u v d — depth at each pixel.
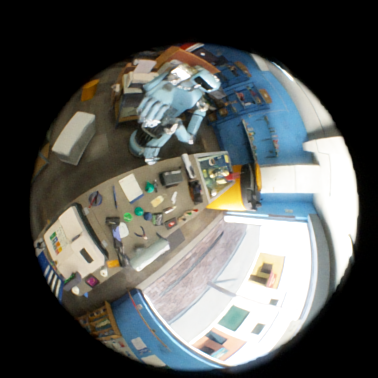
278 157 1.860
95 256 0.281
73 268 0.170
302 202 1.765
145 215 0.608
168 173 0.678
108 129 0.883
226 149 2.818
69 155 0.391
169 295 1.793
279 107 0.988
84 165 0.757
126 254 0.538
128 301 0.977
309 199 1.560
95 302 0.593
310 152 1.048
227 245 3.472
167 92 0.154
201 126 2.291
